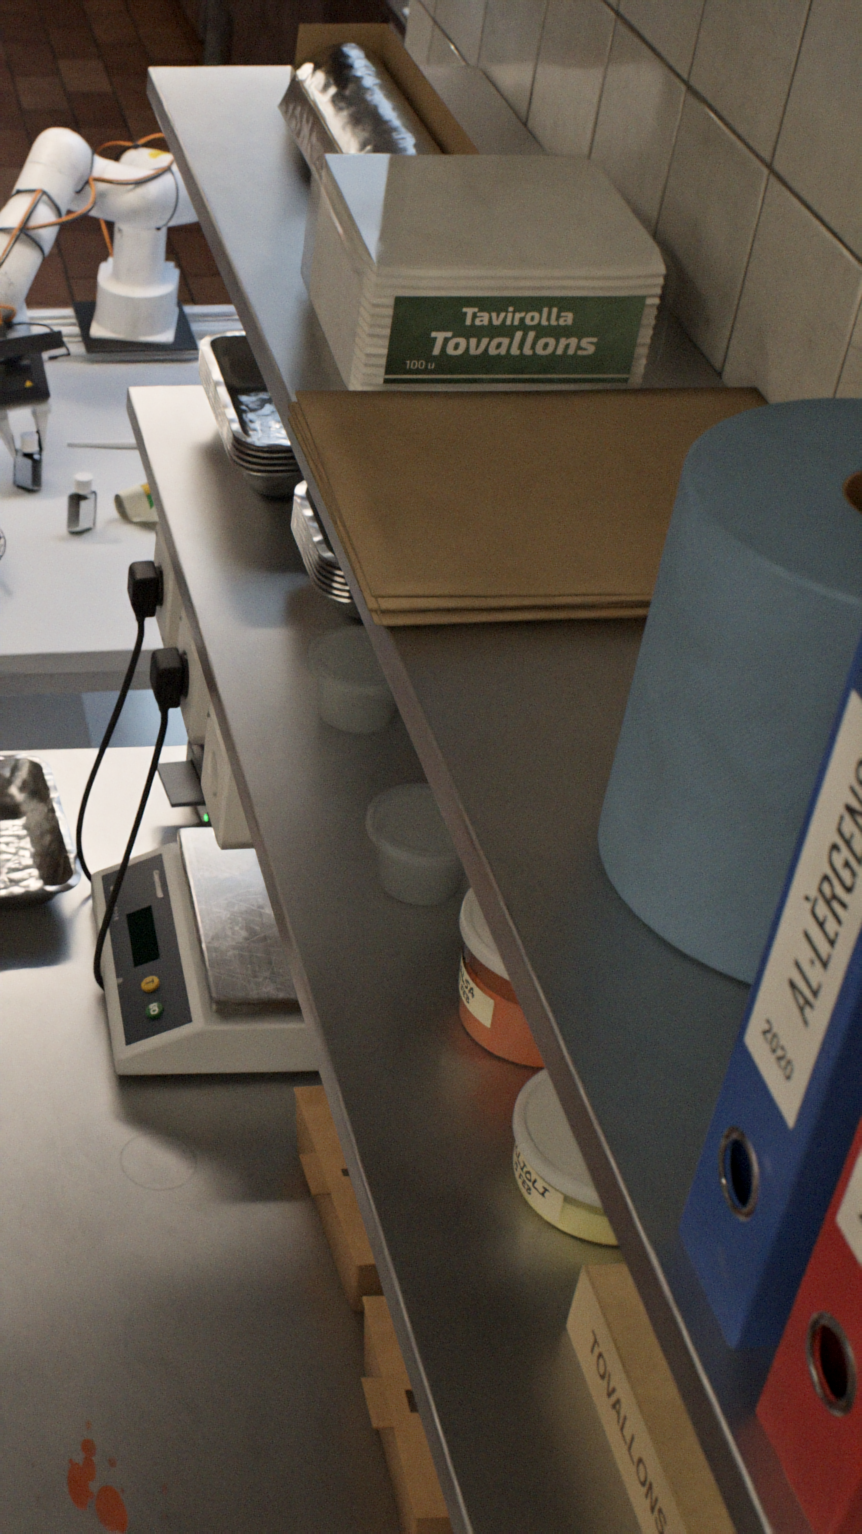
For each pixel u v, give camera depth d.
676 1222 0.854
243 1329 1.729
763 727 0.902
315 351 1.469
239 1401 1.674
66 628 2.788
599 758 1.101
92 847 2.216
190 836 2.089
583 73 1.694
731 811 0.930
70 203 3.131
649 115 1.567
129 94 6.575
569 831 1.053
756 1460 0.766
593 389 1.394
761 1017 0.768
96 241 5.683
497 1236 1.251
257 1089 1.944
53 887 2.096
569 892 1.015
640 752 0.978
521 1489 1.116
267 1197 1.842
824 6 1.299
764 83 1.381
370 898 1.491
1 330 2.970
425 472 1.300
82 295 5.414
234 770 1.632
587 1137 0.905
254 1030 1.917
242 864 2.057
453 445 1.329
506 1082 1.352
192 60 6.836
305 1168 1.777
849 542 0.885
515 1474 1.123
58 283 5.469
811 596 0.861
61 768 2.322
